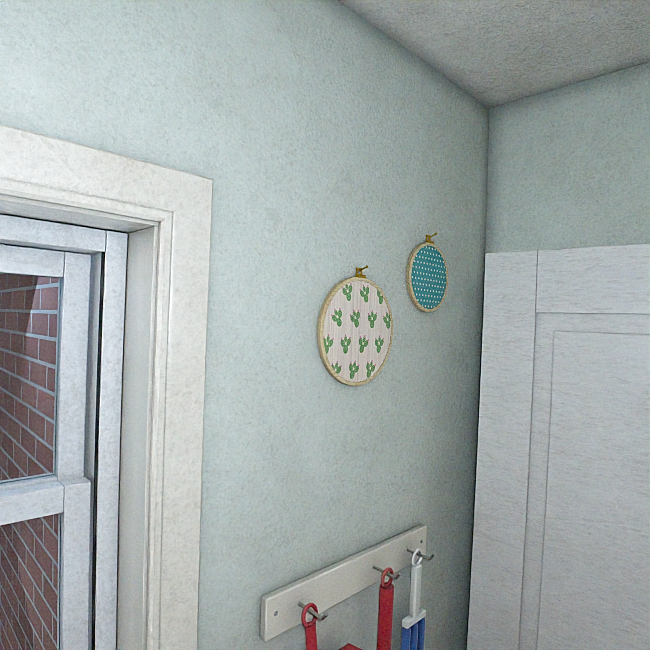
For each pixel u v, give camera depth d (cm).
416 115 99.7
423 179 102.0
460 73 105.2
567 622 90.6
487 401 102.2
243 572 72.1
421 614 97.9
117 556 67.2
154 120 60.5
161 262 60.9
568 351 92.2
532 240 113.1
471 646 102.8
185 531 63.5
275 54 73.6
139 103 59.0
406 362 99.4
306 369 80.0
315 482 82.1
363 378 89.0
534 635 94.9
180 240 62.2
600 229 102.5
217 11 66.2
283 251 75.8
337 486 86.0
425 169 102.4
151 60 59.9
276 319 75.2
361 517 90.9
